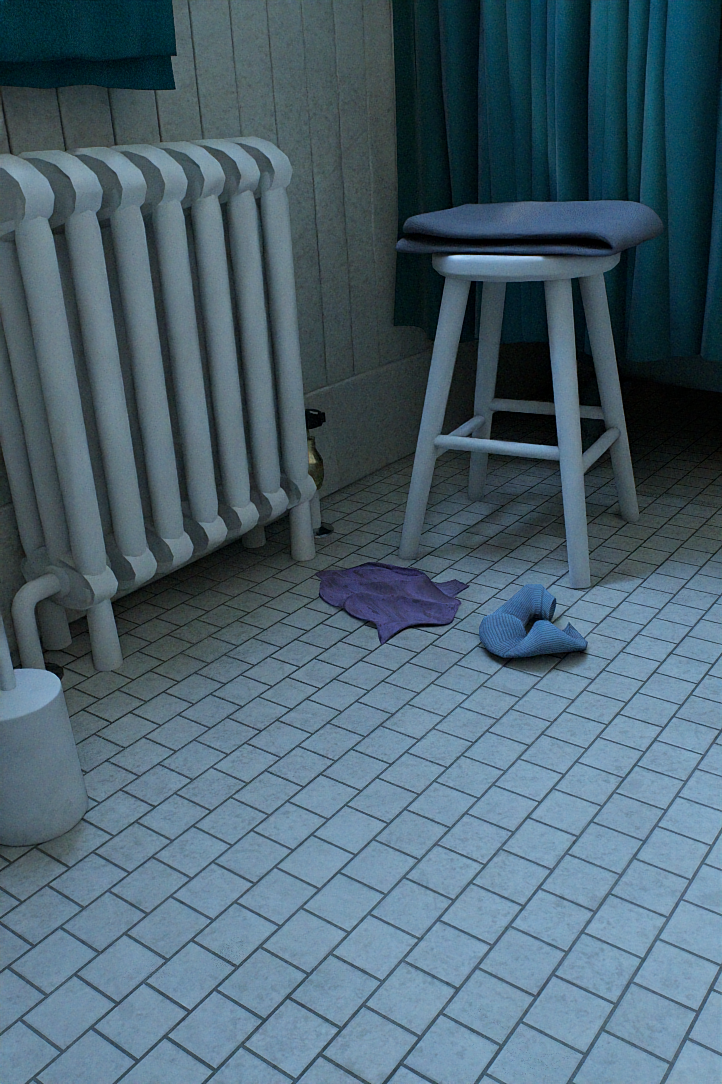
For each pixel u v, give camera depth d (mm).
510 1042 706
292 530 1497
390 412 1875
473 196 1636
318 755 1042
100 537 1176
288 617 1339
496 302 1495
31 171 1020
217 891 863
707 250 1444
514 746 1037
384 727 1083
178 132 1354
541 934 798
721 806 930
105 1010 751
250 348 1330
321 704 1133
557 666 1182
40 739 903
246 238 1275
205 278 1244
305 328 1646
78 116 1224
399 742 1056
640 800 945
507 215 1407
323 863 889
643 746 1025
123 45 1141
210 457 1298
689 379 1694
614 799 949
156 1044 720
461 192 1628
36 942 819
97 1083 693
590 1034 708
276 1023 732
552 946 785
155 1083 690
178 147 1203
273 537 1603
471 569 1448
